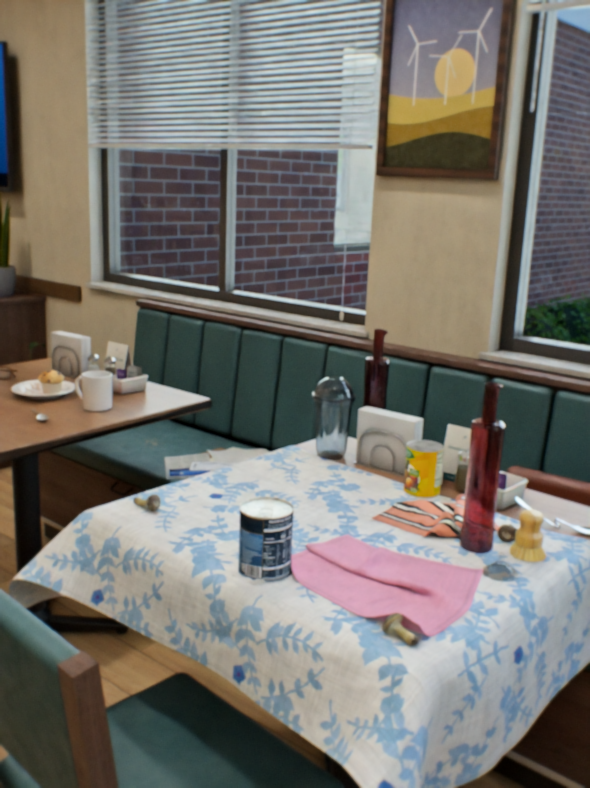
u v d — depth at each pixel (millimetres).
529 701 1309
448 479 1792
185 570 1350
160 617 1370
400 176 2521
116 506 1566
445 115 2379
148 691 1493
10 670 1002
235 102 2898
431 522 1544
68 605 2679
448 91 2360
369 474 1807
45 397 2299
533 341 2402
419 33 2390
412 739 1026
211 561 1361
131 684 2276
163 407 2272
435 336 2533
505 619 1227
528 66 2278
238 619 1256
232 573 1316
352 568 1340
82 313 3711
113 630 2542
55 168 3664
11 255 4014
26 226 3888
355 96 2568
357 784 1696
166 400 2345
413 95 2435
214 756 1332
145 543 1428
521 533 1417
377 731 1033
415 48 2406
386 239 2591
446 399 2434
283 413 2844
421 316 2554
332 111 2643
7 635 976
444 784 1183
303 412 2787
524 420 2280
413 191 2500
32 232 3864
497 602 1262
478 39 2276
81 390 2416
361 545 1446
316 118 2690
